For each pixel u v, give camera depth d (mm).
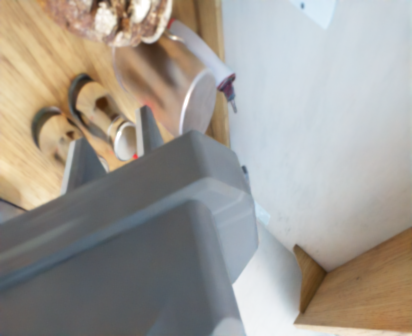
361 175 510
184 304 68
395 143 416
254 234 105
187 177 84
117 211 86
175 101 377
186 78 369
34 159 383
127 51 390
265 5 414
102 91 375
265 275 1115
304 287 974
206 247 75
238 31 486
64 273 84
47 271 86
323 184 613
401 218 518
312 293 969
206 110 427
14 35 304
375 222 579
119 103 456
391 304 409
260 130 644
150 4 307
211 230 82
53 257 85
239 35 490
